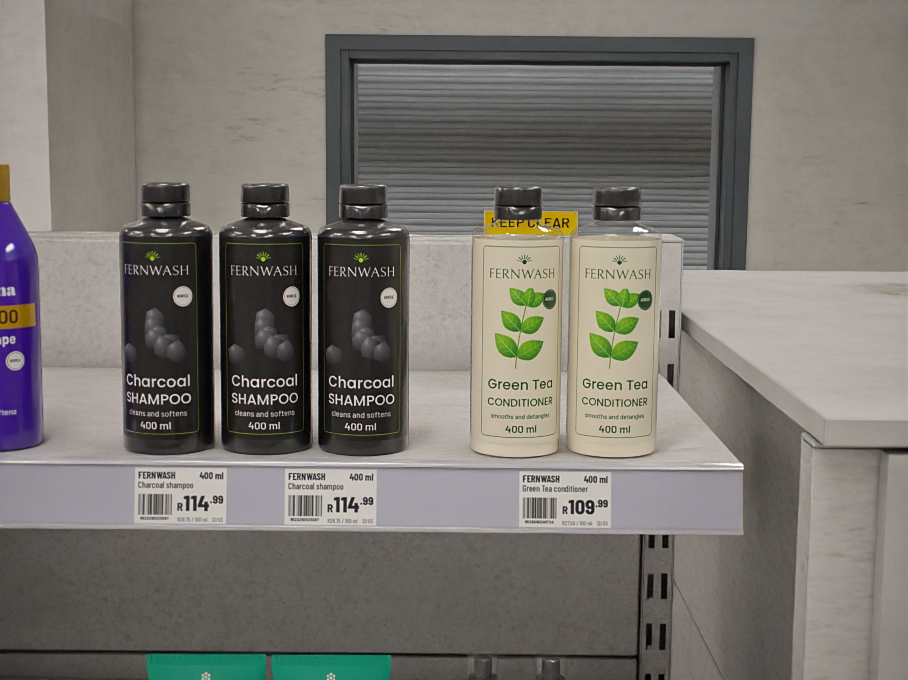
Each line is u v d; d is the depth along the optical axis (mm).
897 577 845
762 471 1306
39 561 1346
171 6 4603
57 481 928
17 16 3629
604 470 927
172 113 4649
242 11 4604
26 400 957
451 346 1317
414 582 1347
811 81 4626
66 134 3838
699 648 1630
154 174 4676
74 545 1344
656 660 1356
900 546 843
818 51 4613
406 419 967
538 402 942
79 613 1353
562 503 926
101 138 4215
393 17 4604
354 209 941
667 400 1171
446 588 1348
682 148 7473
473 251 952
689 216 7524
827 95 4632
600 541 1341
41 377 974
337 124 4641
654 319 947
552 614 1351
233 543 1343
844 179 4668
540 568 1345
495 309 934
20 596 1351
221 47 4619
